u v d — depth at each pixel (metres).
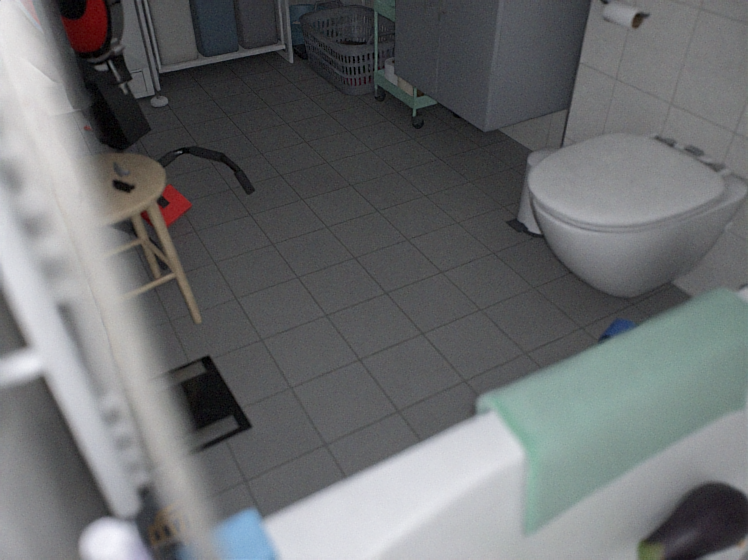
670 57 1.714
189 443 1.483
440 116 2.848
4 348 0.697
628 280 1.629
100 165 1.627
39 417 0.763
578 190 1.515
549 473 0.828
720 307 0.984
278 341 1.771
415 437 1.519
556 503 0.880
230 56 3.191
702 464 1.133
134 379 0.225
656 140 1.706
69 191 0.175
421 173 2.466
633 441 0.924
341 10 3.287
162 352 1.743
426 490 0.768
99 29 1.748
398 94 2.755
